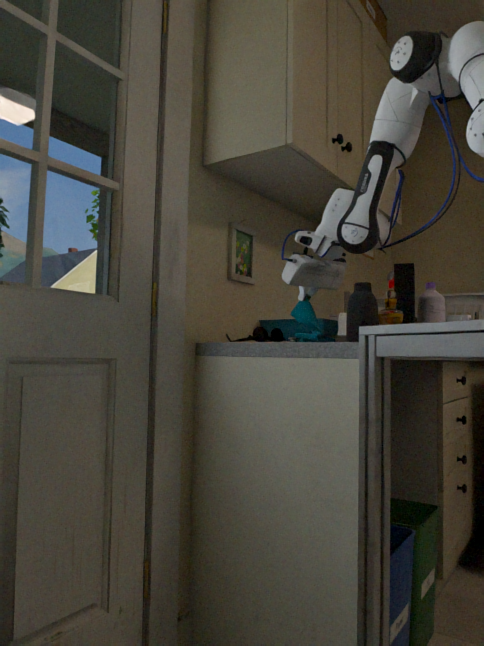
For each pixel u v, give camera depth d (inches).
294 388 50.99
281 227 76.73
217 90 60.32
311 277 51.94
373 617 32.50
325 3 63.17
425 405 65.91
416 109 44.07
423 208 117.14
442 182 115.07
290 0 55.32
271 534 51.21
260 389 53.28
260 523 52.05
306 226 83.74
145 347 52.27
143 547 51.12
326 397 48.93
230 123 58.77
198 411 57.82
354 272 100.81
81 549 44.95
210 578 55.12
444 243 113.85
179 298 55.85
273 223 74.77
